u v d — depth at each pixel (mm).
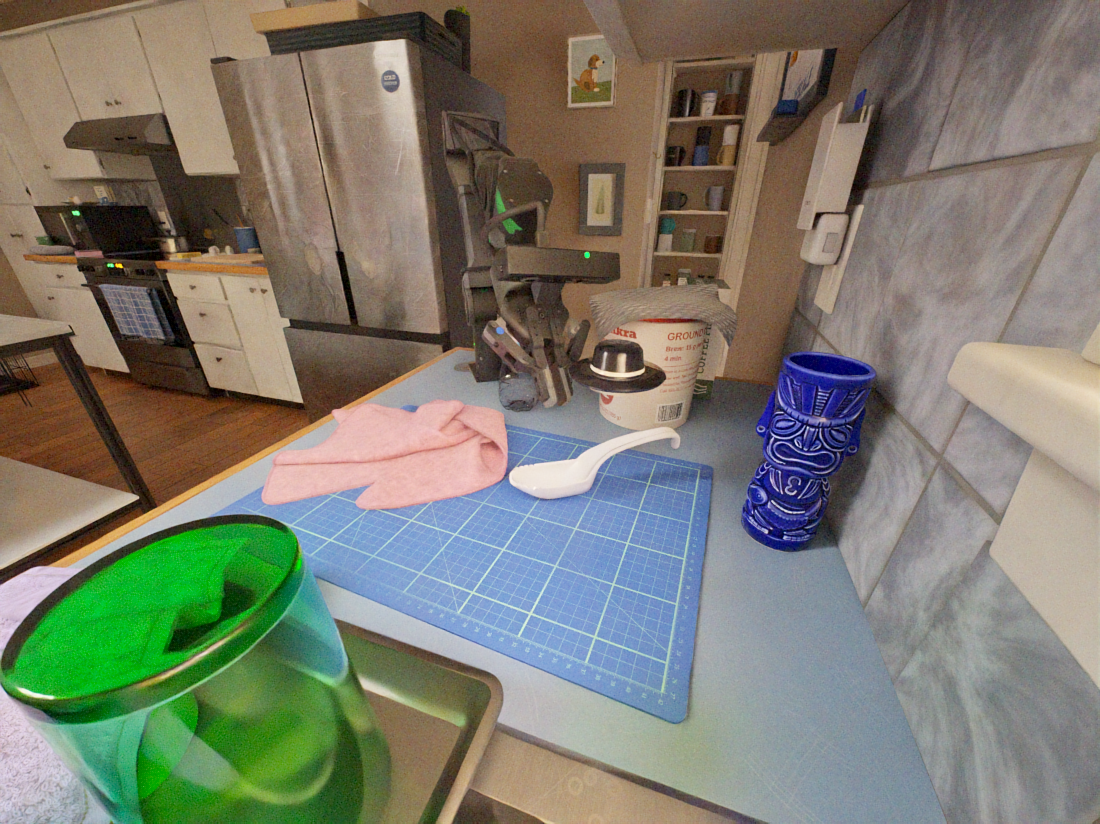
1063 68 199
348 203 1638
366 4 1646
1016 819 165
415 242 1623
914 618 250
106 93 2393
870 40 501
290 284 1901
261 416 2635
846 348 422
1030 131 215
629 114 1933
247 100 1581
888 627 275
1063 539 158
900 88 383
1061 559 158
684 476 468
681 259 2506
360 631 263
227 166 2351
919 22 363
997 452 206
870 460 335
